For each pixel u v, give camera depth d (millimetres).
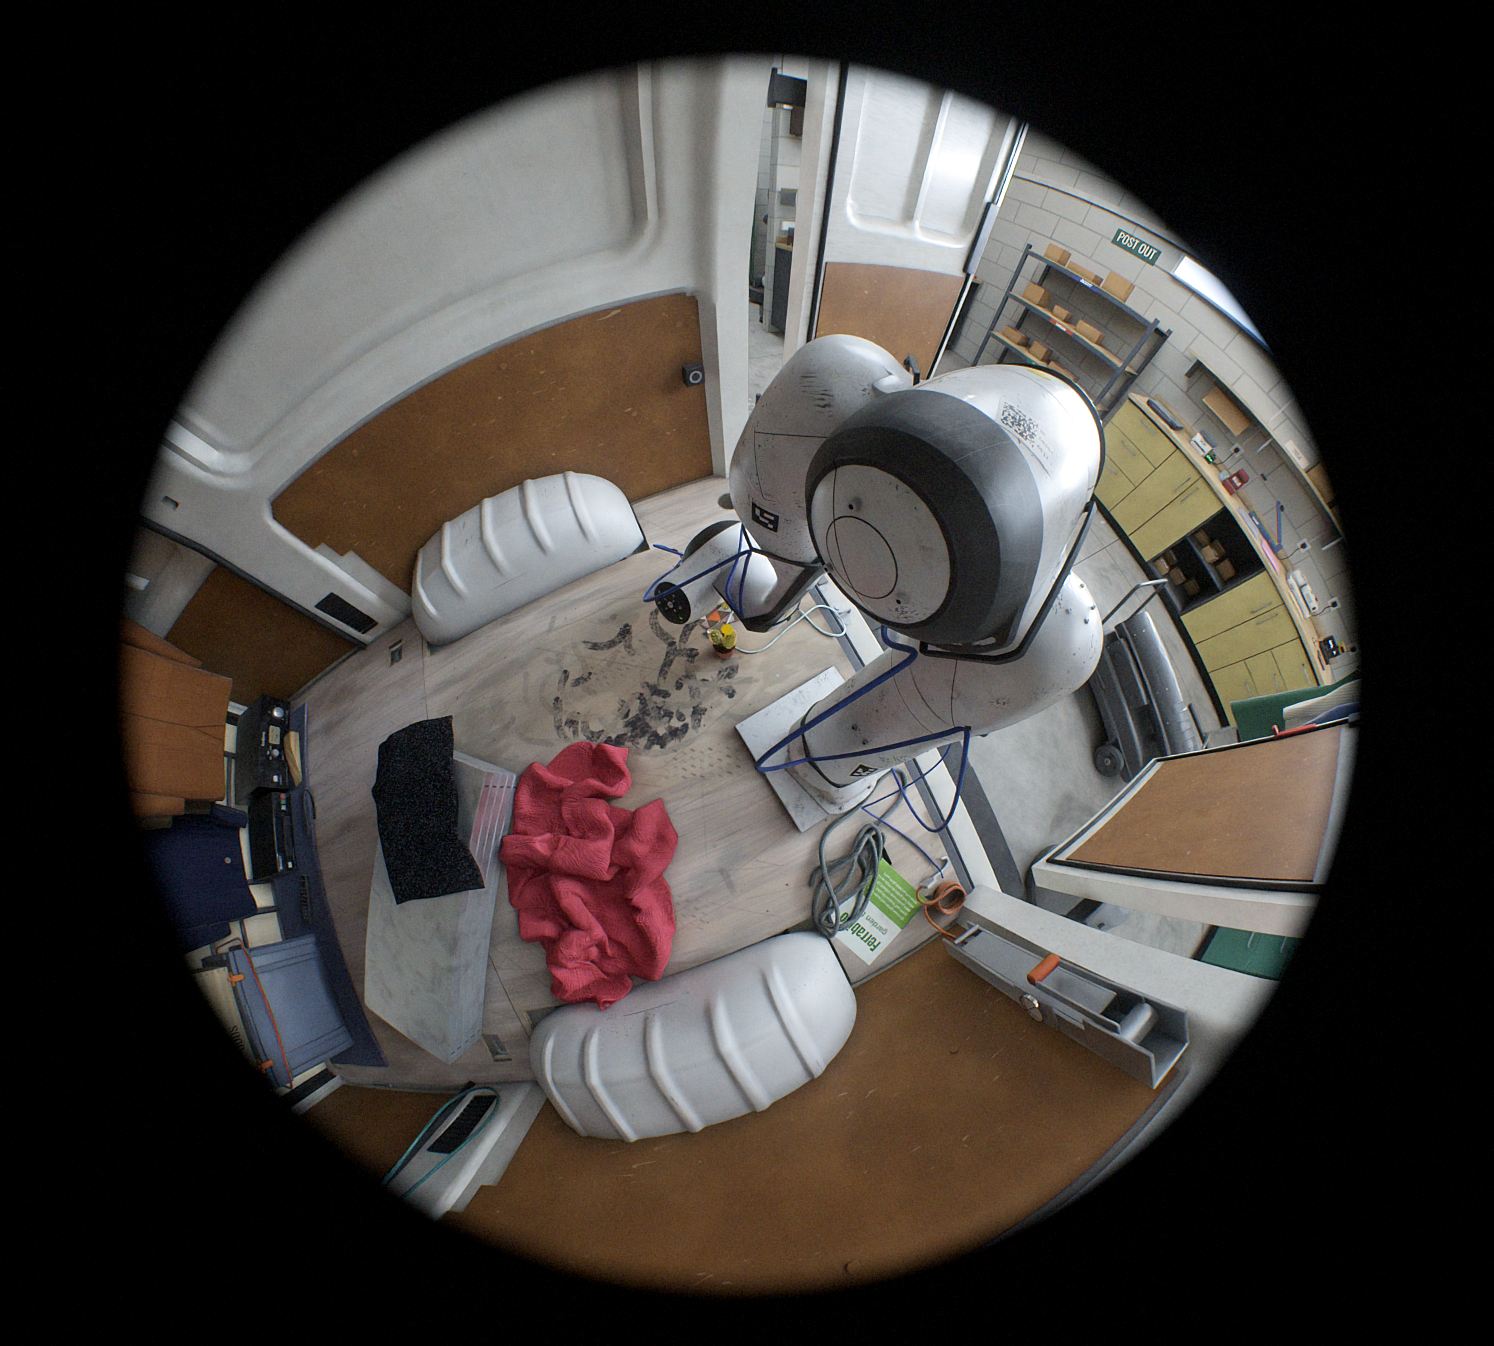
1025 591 104
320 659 774
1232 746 449
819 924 625
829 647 830
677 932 627
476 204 200
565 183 232
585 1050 406
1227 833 283
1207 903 228
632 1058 391
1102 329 1294
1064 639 133
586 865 600
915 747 292
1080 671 136
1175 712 926
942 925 619
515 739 754
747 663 817
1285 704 596
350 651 845
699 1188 208
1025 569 95
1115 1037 144
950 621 114
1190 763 558
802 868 673
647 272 432
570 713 777
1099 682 1270
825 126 206
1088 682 1452
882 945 611
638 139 188
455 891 508
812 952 559
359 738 739
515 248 305
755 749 737
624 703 785
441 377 432
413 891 497
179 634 316
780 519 256
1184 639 1556
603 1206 174
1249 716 807
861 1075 352
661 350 611
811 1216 141
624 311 497
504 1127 324
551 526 745
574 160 199
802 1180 197
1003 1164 121
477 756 738
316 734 735
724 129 185
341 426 368
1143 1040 132
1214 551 1175
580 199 269
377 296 240
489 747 746
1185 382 964
